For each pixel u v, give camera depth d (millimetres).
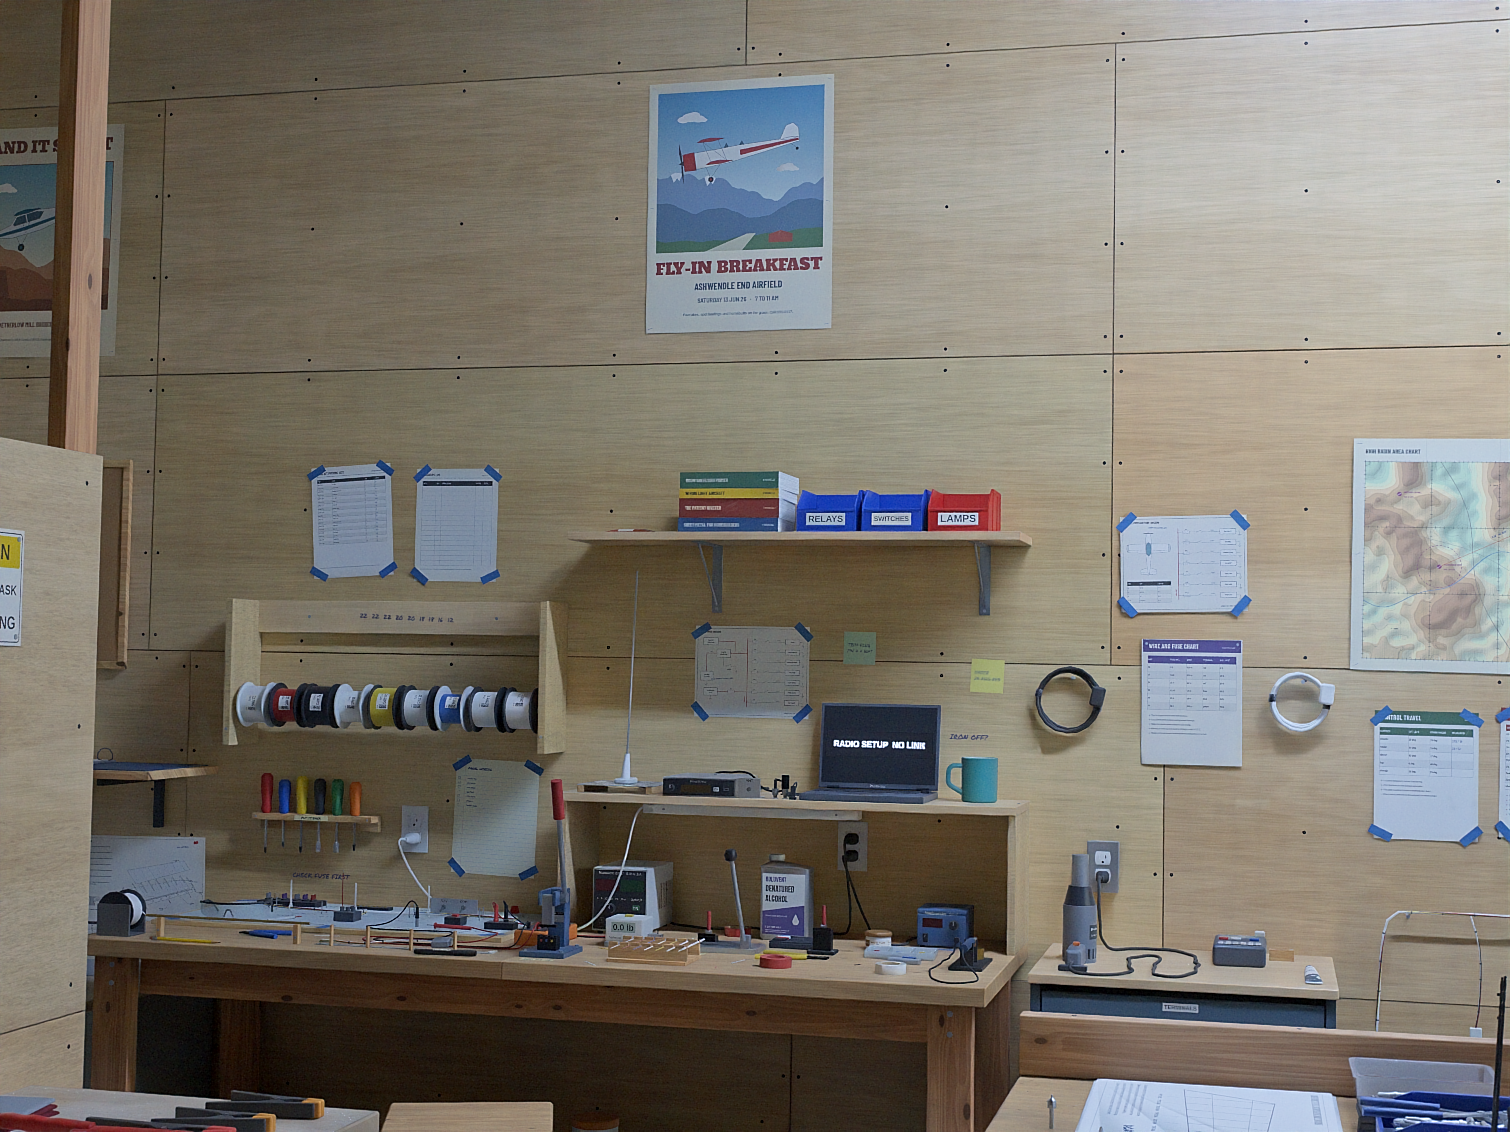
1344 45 4495
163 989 4411
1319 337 4477
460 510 4961
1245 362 4516
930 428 4682
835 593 4718
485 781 4909
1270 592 4477
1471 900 4339
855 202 4753
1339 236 4477
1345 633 4433
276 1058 5009
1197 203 4558
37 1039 3188
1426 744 4375
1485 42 4421
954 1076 3935
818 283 4764
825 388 4749
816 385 4754
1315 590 4454
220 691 5098
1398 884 4377
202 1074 4977
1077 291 4613
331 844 5002
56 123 5301
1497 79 4411
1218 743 4481
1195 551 4518
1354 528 4434
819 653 4720
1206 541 4513
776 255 4793
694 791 4523
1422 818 4370
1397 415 4429
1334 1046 2906
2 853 3098
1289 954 4313
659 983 4050
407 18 5064
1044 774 4576
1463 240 4411
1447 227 4421
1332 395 4466
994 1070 4471
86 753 3316
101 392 5228
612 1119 4598
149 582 5165
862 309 4736
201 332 5163
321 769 5019
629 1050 4785
